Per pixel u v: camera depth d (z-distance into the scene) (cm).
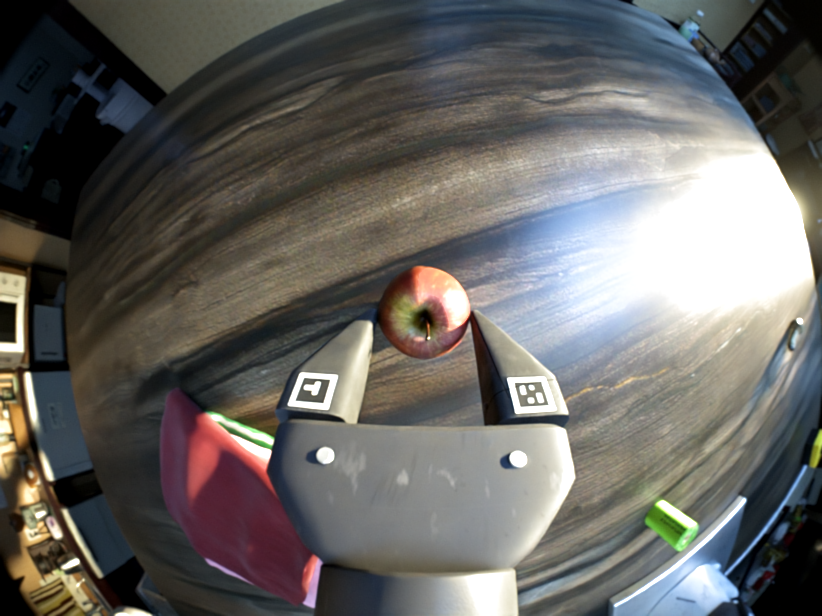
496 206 22.1
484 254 21.9
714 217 20.3
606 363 20.4
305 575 17.7
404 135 23.3
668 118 21.6
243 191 24.1
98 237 26.8
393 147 23.3
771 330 18.1
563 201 21.8
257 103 25.4
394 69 24.3
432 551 5.8
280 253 23.2
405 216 22.6
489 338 14.4
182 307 23.7
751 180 19.8
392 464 8.0
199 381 22.9
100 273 25.9
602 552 18.5
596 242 21.3
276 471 7.6
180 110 27.3
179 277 24.0
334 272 22.6
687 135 21.3
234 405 22.4
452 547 5.9
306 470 7.7
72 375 25.5
